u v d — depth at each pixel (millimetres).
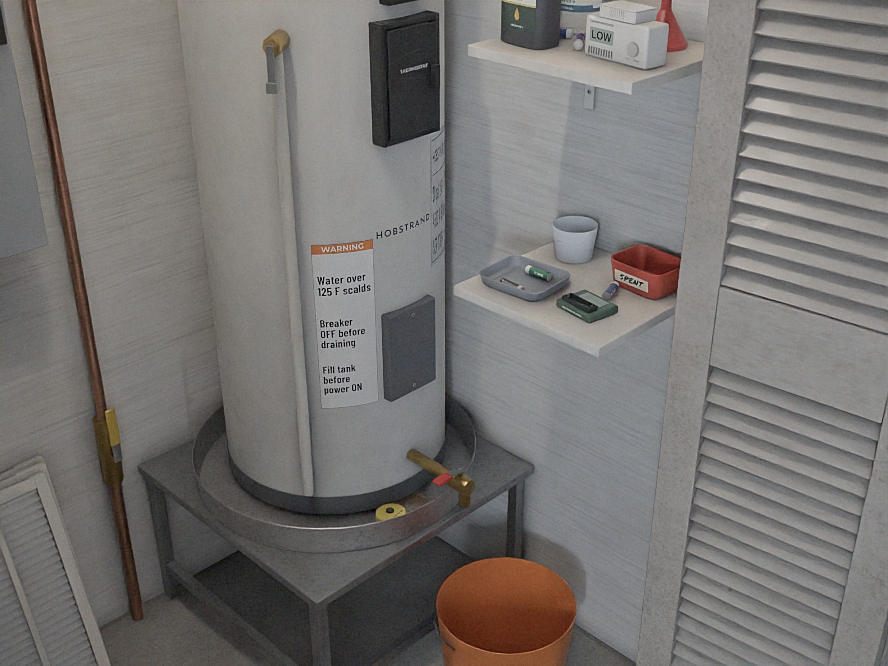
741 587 1621
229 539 2107
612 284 1808
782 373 1432
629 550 2192
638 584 2207
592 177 1932
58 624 2133
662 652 1766
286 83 1736
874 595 1470
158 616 2421
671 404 1567
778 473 1510
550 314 1746
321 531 2025
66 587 2137
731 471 1562
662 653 1767
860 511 1444
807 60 1267
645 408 2029
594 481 2196
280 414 2047
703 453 1569
